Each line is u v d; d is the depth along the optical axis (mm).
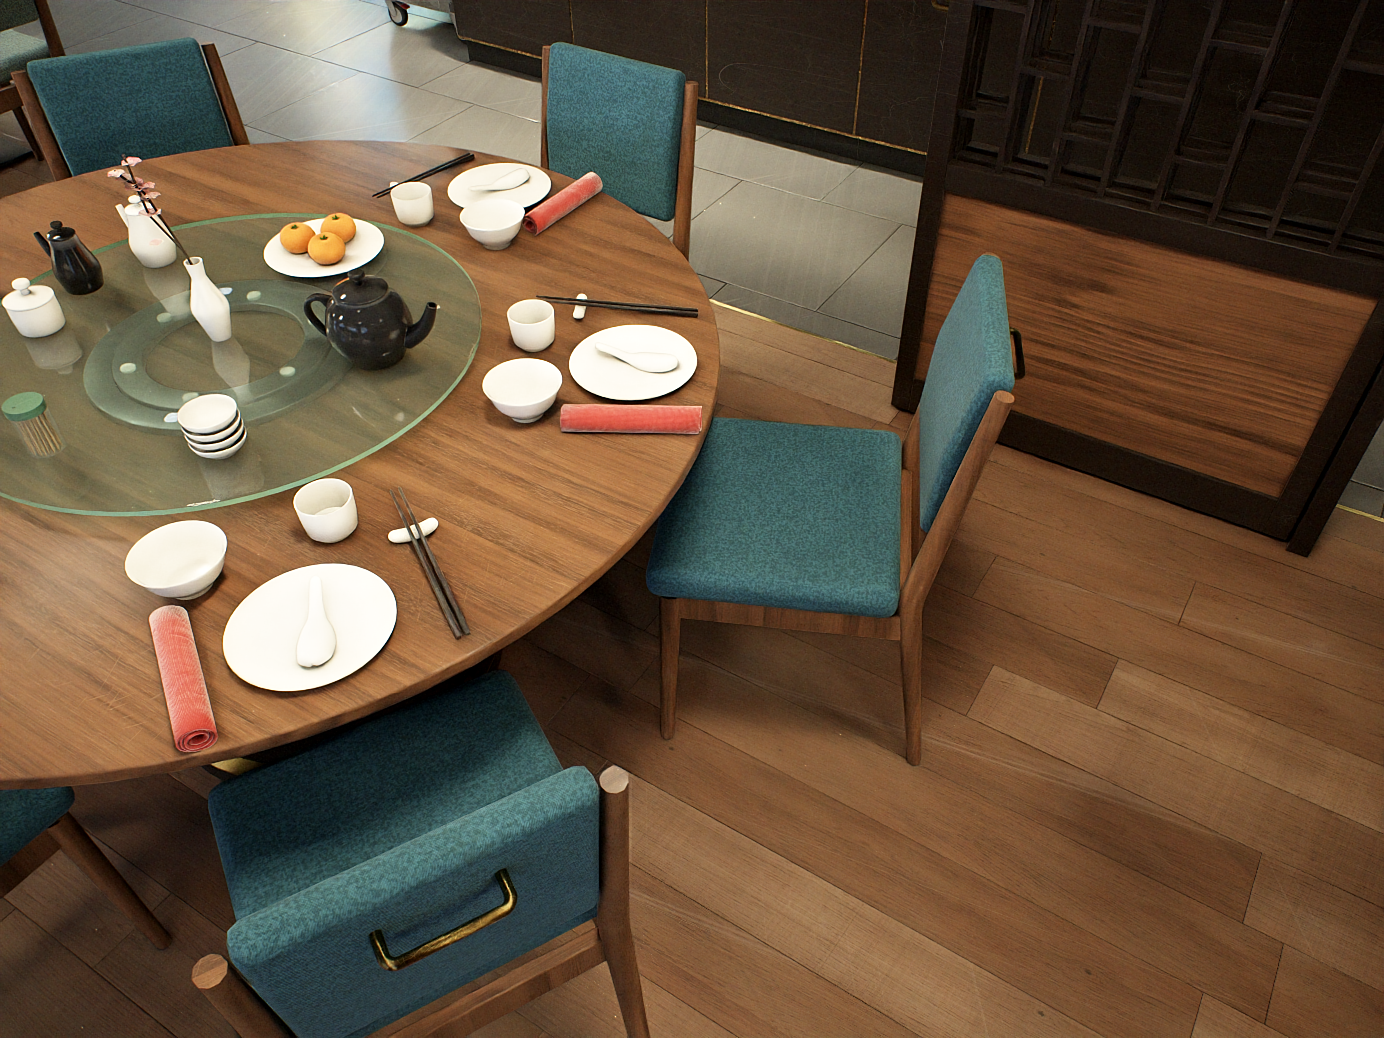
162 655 1245
